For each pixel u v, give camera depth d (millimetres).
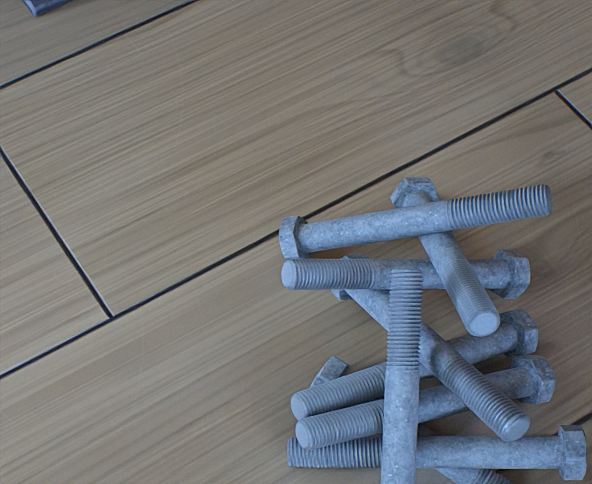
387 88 641
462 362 497
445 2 673
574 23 663
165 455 534
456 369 494
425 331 514
